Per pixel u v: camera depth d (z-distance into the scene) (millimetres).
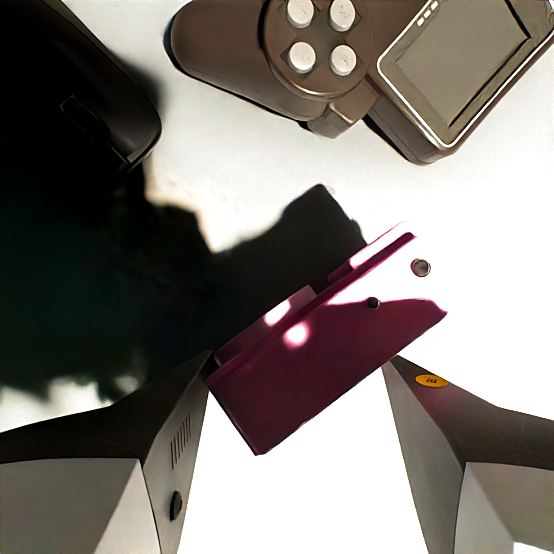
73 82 148
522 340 168
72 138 152
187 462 96
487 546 61
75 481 63
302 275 171
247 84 152
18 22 144
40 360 165
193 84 182
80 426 79
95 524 57
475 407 83
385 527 158
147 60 183
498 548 58
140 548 68
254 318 168
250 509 158
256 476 160
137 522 66
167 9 187
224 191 175
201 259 171
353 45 143
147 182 176
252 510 158
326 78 141
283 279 171
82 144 153
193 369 111
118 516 59
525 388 166
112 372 165
